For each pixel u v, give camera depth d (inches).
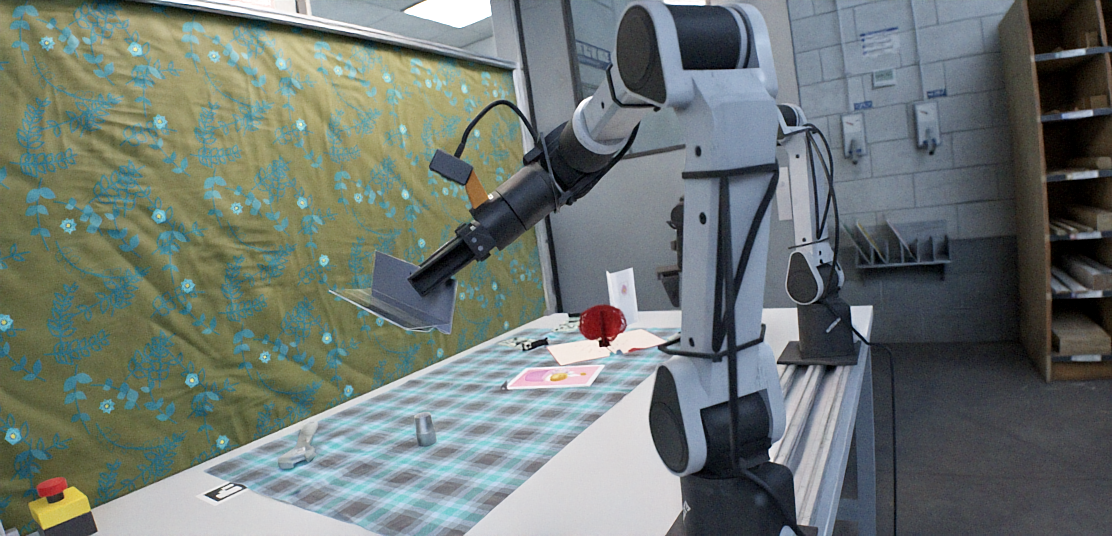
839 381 32.95
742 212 14.48
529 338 59.20
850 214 130.22
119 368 31.41
